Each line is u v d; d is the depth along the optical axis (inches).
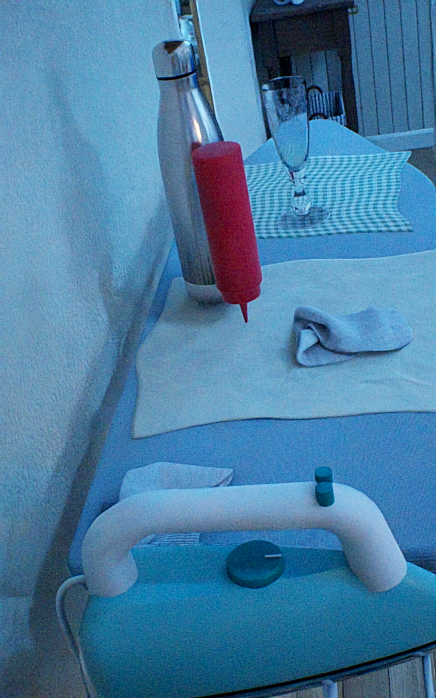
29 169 36.22
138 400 37.65
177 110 39.28
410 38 146.86
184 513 23.76
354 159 57.02
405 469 31.03
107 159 47.44
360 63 149.70
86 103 44.69
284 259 46.66
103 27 49.09
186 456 33.84
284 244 48.21
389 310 39.26
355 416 34.11
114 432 36.02
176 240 42.67
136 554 26.42
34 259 35.84
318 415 34.51
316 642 24.48
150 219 55.57
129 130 52.55
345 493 23.50
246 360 38.86
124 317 47.81
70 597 36.25
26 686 31.32
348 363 37.25
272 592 24.38
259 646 24.34
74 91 42.97
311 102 137.26
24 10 37.36
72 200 41.16
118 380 45.64
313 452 32.71
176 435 35.10
